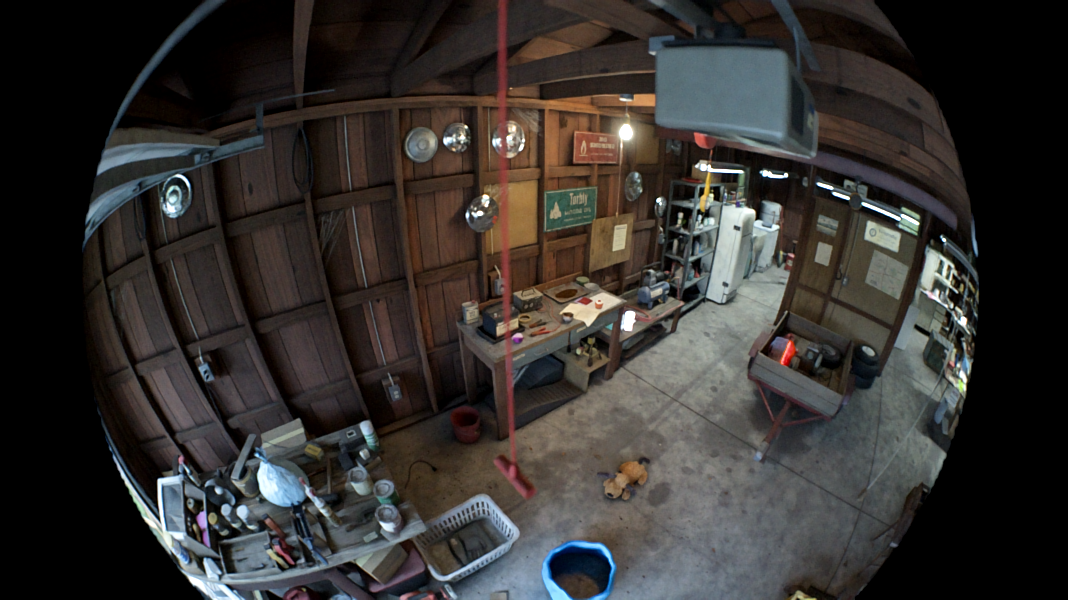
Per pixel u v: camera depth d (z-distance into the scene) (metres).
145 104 0.331
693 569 1.501
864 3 0.122
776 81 0.352
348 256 2.074
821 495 1.698
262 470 1.207
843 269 3.122
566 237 3.228
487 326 2.500
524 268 3.063
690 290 4.942
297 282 1.896
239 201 1.484
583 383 3.179
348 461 1.554
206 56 0.718
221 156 0.953
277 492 1.175
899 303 2.424
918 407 1.967
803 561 1.231
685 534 1.766
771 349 3.053
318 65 1.348
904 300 2.337
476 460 2.470
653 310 3.827
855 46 0.880
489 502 1.894
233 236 1.493
